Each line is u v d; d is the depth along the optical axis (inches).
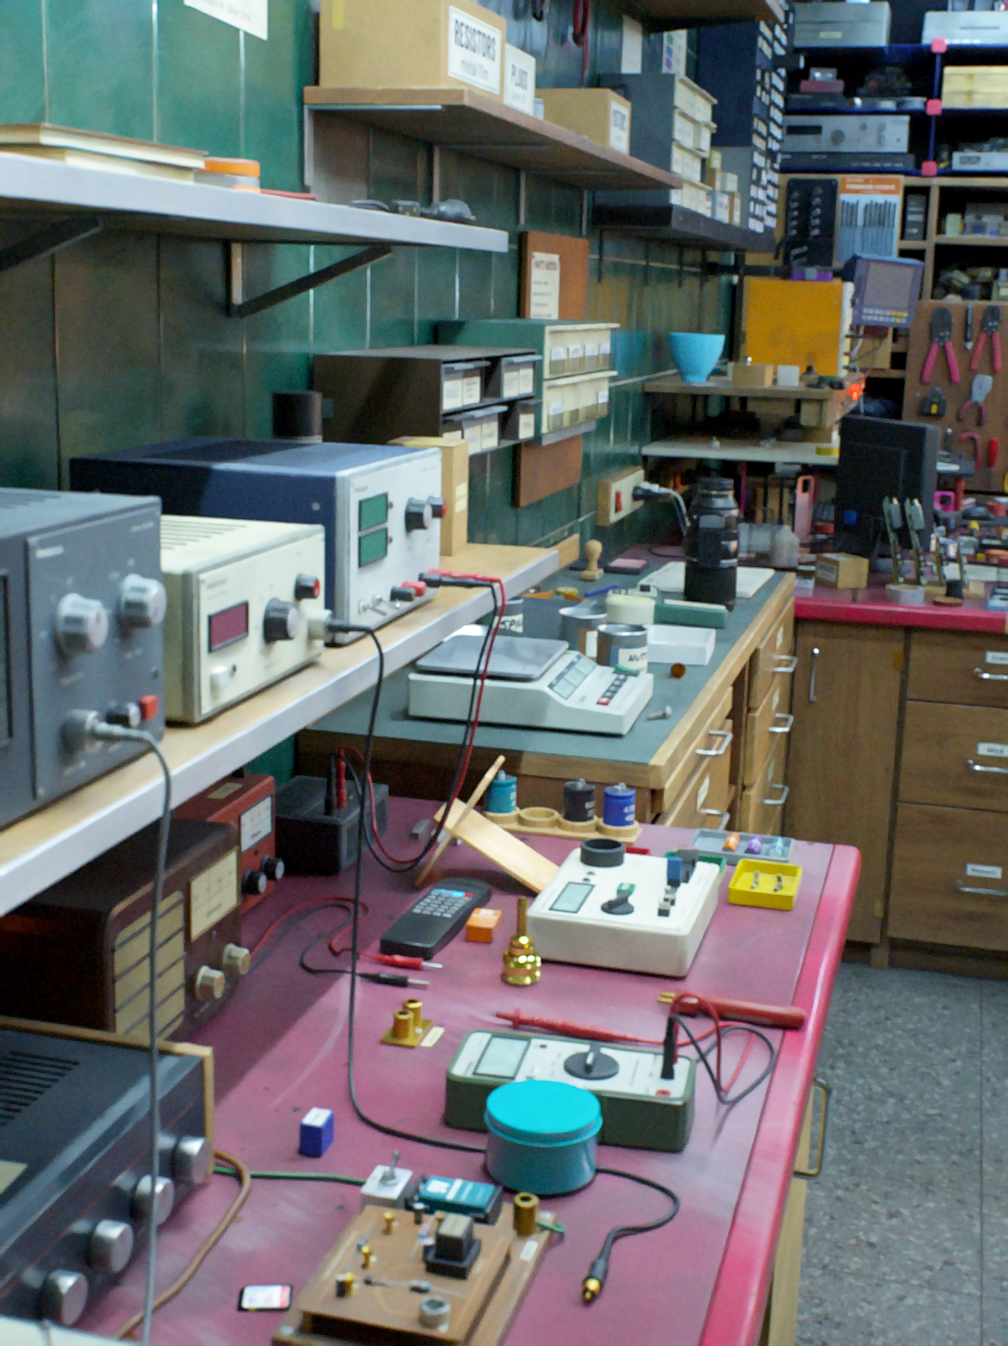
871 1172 109.45
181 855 52.00
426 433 79.46
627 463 157.67
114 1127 40.07
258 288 74.20
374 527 54.23
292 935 62.52
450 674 84.82
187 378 68.25
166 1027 51.23
